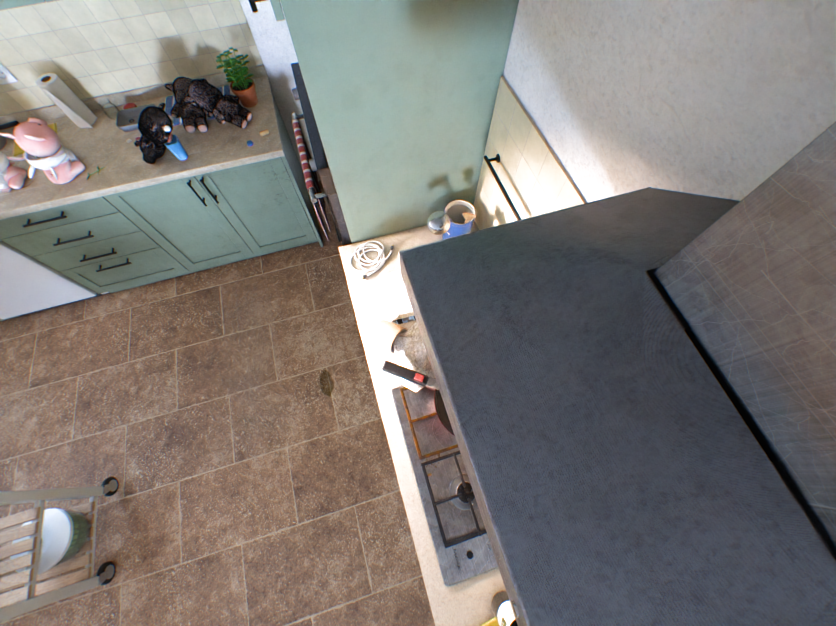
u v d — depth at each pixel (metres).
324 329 2.288
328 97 0.902
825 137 0.204
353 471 1.933
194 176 1.763
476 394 0.446
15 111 1.744
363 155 1.095
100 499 1.874
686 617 0.297
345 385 2.133
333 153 1.056
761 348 0.273
